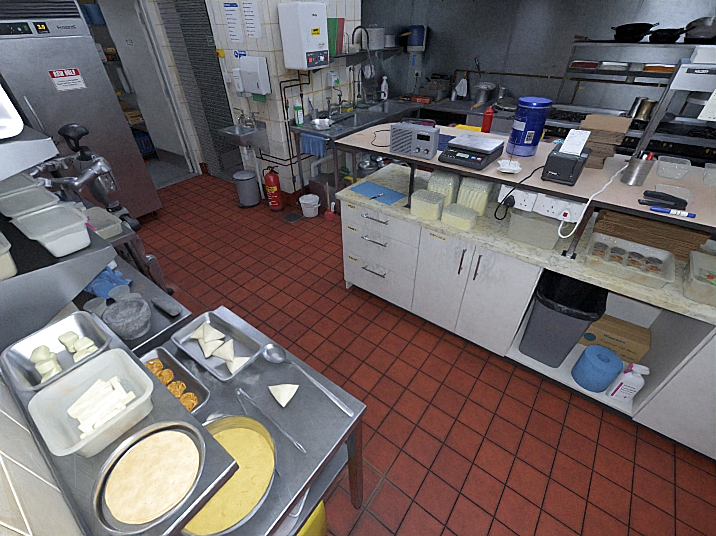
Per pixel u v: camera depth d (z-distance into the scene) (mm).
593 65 3464
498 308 1871
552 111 3681
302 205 3597
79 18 2632
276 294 2678
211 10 3132
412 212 1933
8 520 343
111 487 530
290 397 1001
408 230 1988
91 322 744
